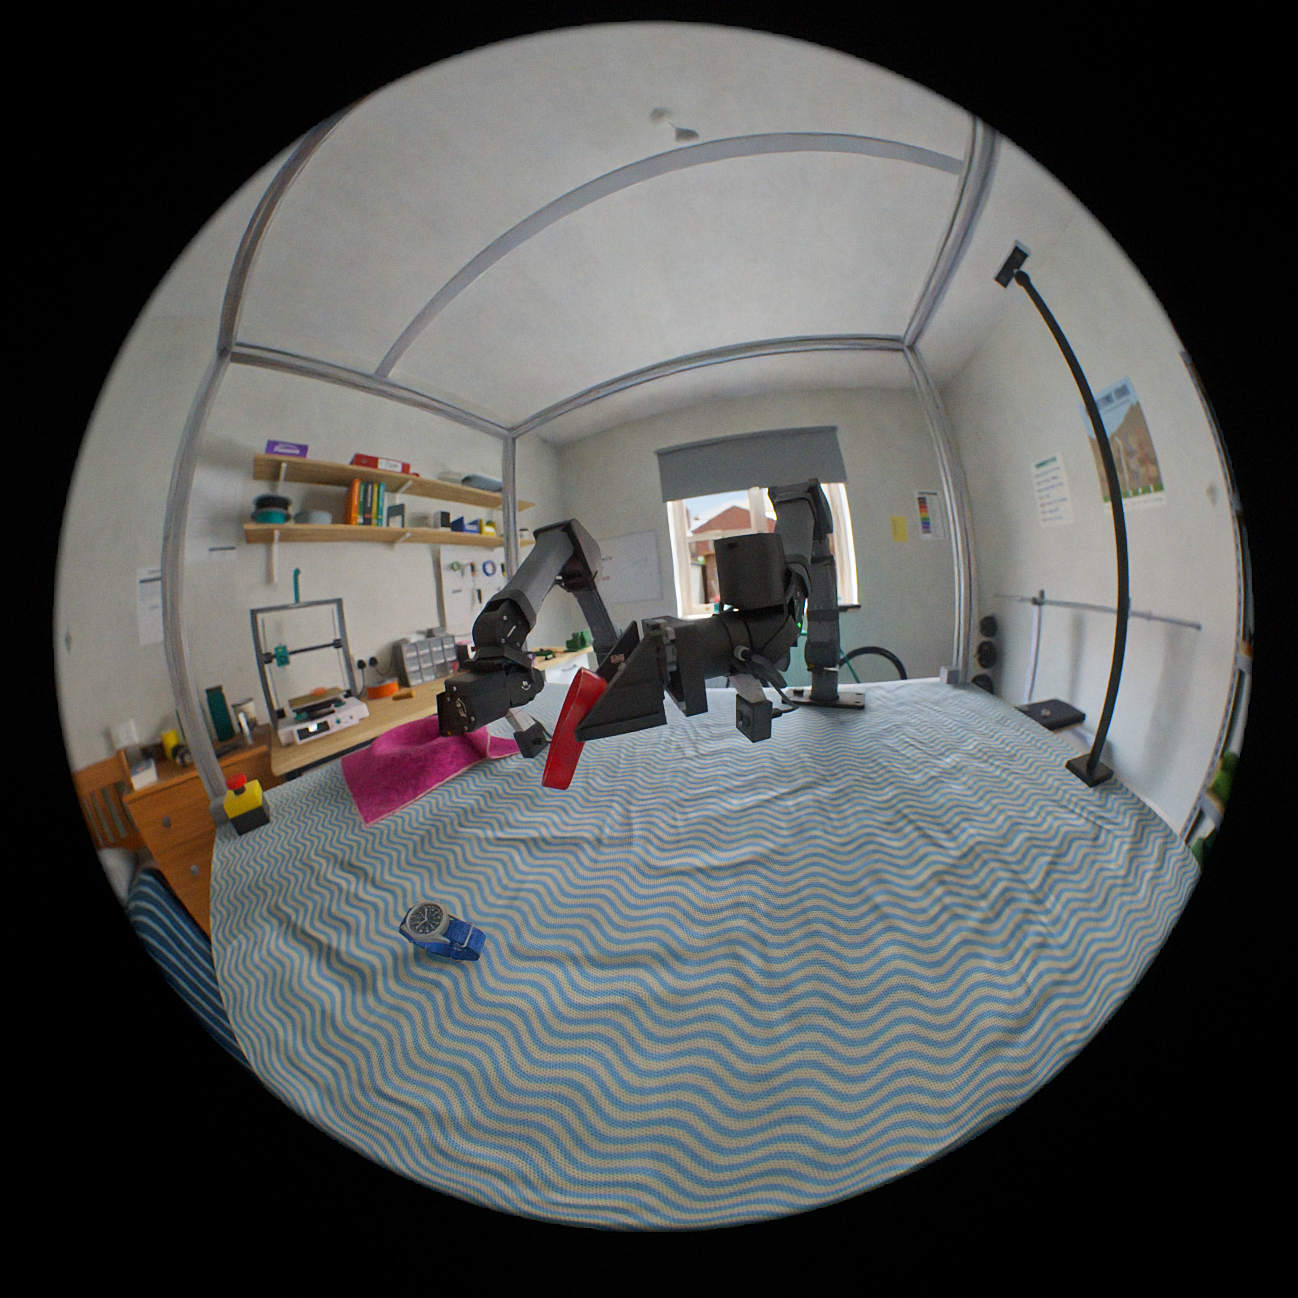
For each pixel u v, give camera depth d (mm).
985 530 1354
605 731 223
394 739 430
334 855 162
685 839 273
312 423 650
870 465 1800
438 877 192
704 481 2305
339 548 948
